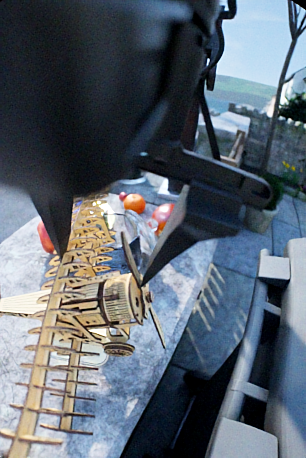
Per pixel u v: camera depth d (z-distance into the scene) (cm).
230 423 16.8
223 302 146.1
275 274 33.1
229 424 16.7
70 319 13.5
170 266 39.9
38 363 10.4
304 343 21.0
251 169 343.8
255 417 21.9
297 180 305.2
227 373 52.0
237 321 133.9
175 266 39.9
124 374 24.5
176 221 11.3
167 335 29.4
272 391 19.3
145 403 22.1
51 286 15.3
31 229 45.1
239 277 165.1
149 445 76.0
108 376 24.1
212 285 157.8
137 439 77.8
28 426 8.2
